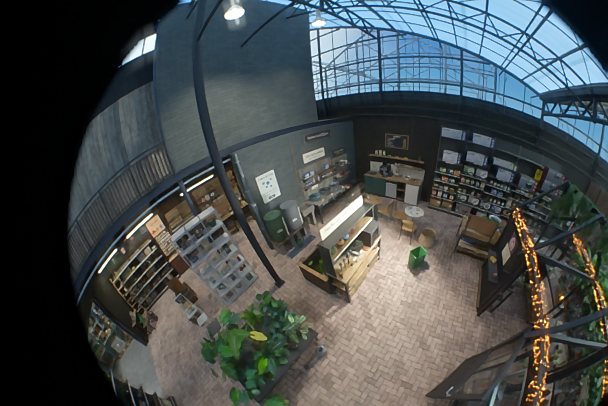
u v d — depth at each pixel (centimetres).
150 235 280.4
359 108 579.1
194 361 196.5
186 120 170.5
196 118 188.3
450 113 429.2
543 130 263.1
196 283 376.9
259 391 150.6
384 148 633.0
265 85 284.5
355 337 293.0
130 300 176.2
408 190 625.8
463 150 471.9
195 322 254.7
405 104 487.3
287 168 448.7
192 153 215.3
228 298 343.6
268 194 421.2
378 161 684.0
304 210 511.9
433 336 279.4
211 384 170.4
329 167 581.1
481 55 239.7
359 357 261.2
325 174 580.0
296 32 240.4
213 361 144.5
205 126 144.8
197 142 215.5
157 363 135.3
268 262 340.8
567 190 163.2
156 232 299.6
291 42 254.8
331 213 635.4
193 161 224.2
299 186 510.4
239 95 245.3
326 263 292.1
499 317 278.2
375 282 393.3
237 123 278.5
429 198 661.1
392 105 512.2
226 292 321.1
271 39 207.5
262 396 159.0
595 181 171.1
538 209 379.3
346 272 316.2
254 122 314.9
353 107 587.2
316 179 568.4
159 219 304.3
